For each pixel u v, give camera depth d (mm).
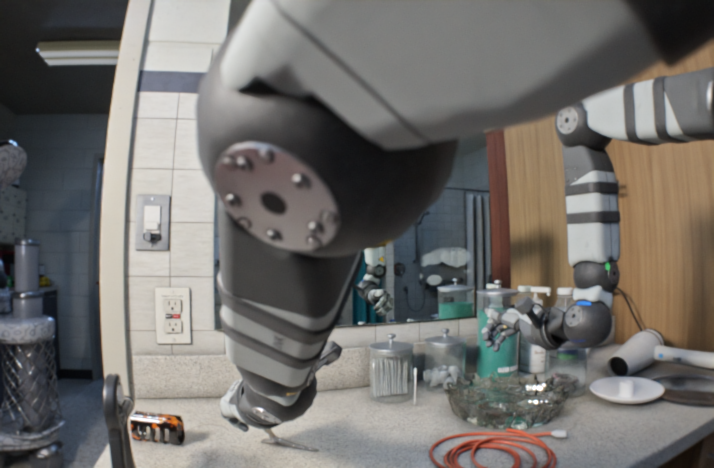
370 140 97
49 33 1992
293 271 155
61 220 3275
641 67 61
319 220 110
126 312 736
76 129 3355
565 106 72
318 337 193
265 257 155
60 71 2496
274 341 213
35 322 1566
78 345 3256
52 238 3239
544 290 900
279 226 118
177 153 785
